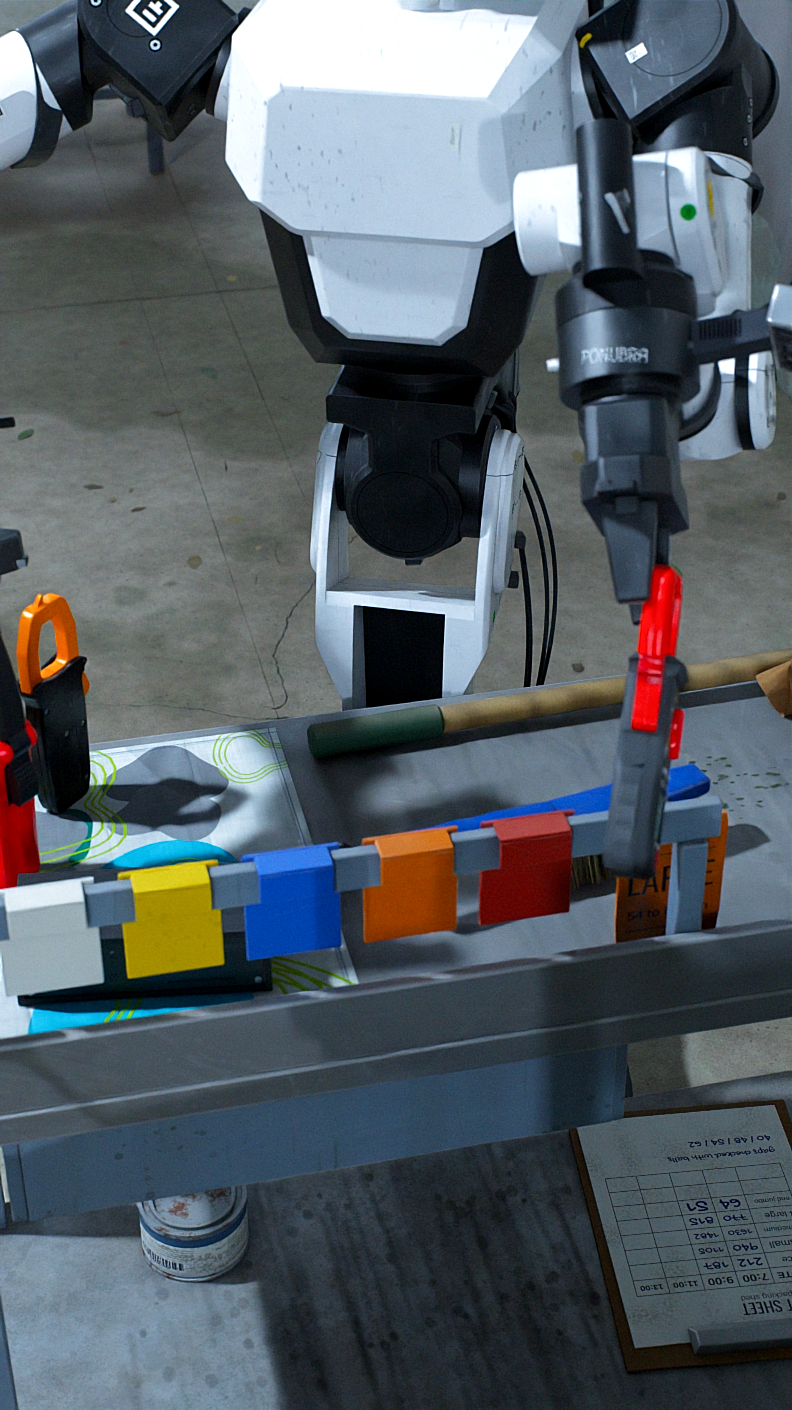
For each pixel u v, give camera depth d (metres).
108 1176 1.551
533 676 3.433
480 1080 1.583
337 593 1.887
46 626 3.575
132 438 4.178
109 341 4.578
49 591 3.674
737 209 1.581
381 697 1.983
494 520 1.843
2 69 1.664
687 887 1.484
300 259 1.700
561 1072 1.598
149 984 1.531
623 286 1.286
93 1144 1.531
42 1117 1.447
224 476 4.037
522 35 1.570
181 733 1.828
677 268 1.340
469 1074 1.578
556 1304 1.939
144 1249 1.981
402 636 1.936
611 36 1.591
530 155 1.601
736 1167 2.075
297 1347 1.899
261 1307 1.938
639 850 1.252
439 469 1.819
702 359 1.311
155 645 3.521
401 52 1.584
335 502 1.886
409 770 1.779
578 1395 1.853
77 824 1.716
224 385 4.384
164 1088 1.461
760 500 3.940
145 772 1.777
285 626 3.570
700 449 1.526
